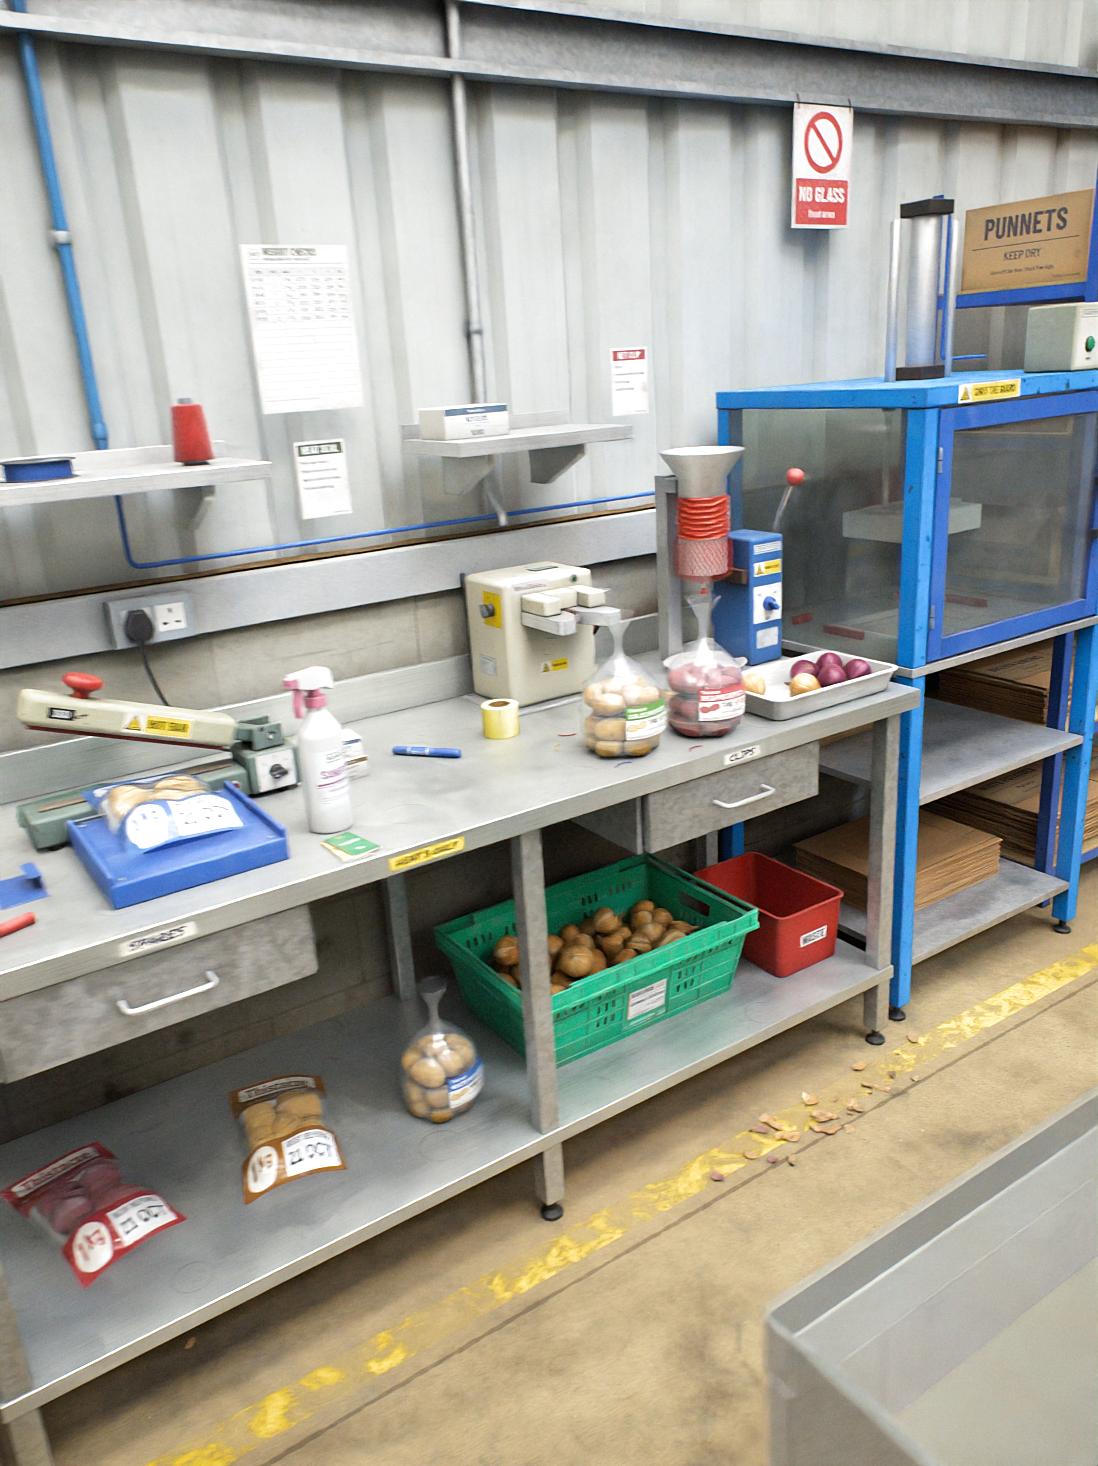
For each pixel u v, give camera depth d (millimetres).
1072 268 2754
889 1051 2576
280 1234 1869
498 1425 1735
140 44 1914
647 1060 2262
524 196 2401
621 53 2446
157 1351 1908
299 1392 1813
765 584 2497
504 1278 2008
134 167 1977
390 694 2386
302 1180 1990
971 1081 2457
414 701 2422
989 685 3210
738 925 2400
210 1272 1801
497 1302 1958
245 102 2075
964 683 3283
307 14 2073
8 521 2020
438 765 2062
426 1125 2111
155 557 2170
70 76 1916
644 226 2585
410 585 2361
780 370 2916
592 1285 1981
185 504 2021
